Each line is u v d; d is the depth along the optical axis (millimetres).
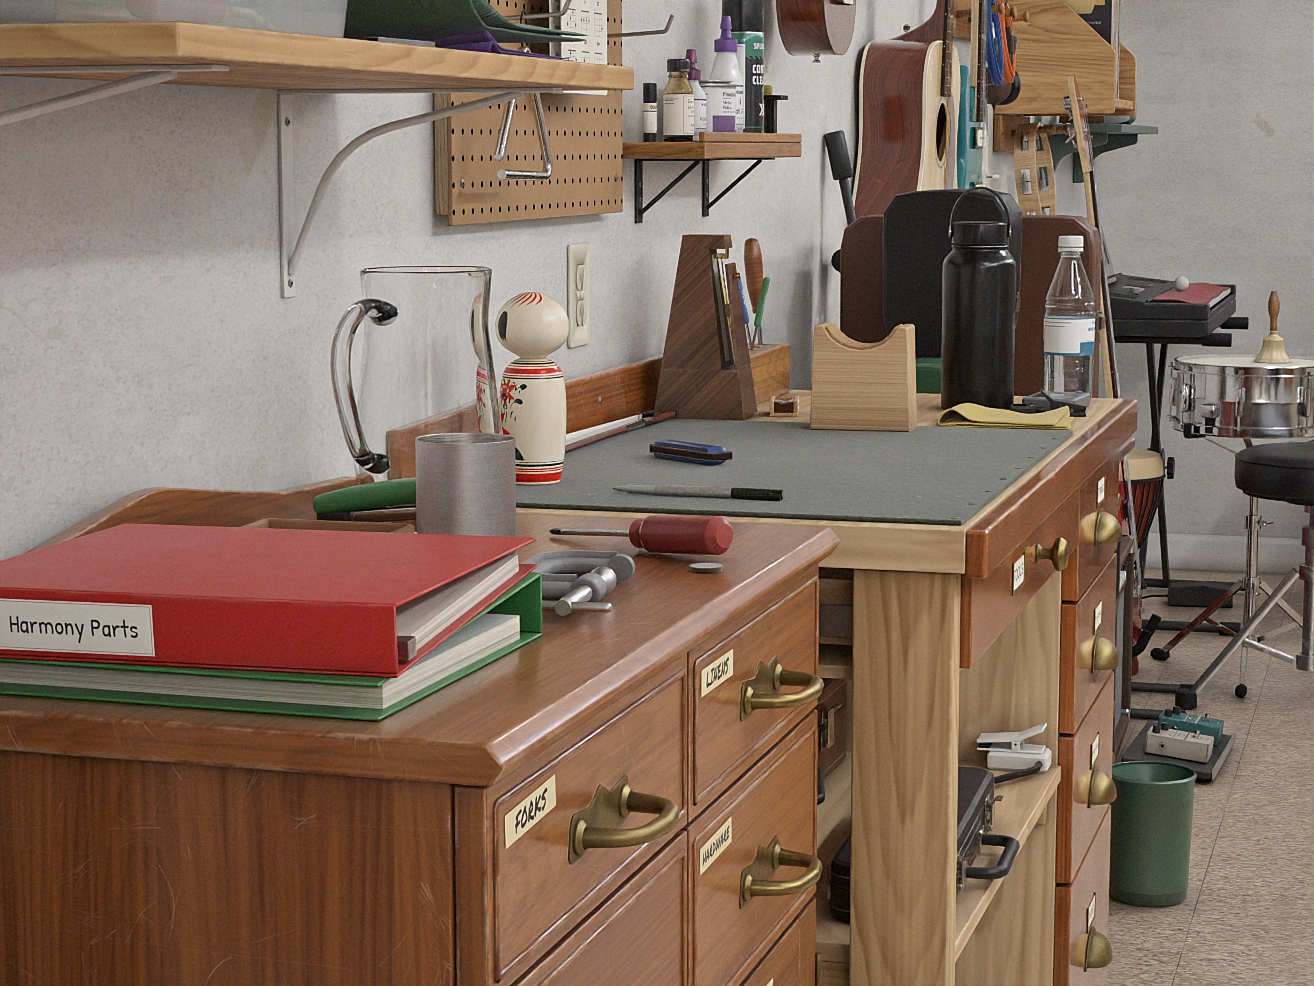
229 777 1413
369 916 1399
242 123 2035
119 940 1446
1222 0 7007
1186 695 5412
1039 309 3800
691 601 1778
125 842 1437
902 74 4168
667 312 3206
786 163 3775
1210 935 3865
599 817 1563
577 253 2841
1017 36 5518
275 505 2041
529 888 1446
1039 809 2807
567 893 1512
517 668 1549
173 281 1932
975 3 4649
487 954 1384
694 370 3025
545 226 2748
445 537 1655
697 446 2587
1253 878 4167
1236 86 7025
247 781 1410
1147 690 5584
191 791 1421
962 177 4601
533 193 2638
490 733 1377
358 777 1390
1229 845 4364
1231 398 5544
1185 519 7215
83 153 1795
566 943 1515
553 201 2700
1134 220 7150
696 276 3027
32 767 1448
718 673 1824
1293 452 5220
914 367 2919
